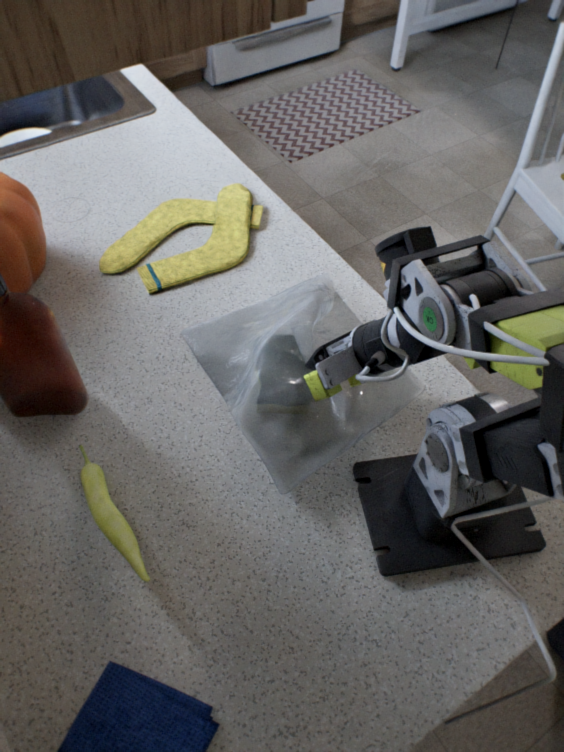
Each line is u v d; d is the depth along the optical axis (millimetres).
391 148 2659
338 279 846
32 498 633
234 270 852
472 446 469
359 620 567
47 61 205
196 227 907
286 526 622
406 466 657
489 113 2862
